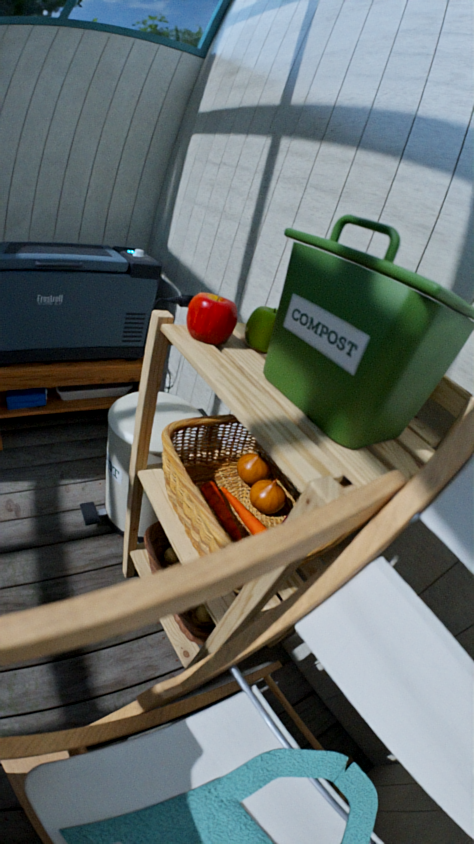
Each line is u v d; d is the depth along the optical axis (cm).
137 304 109.4
